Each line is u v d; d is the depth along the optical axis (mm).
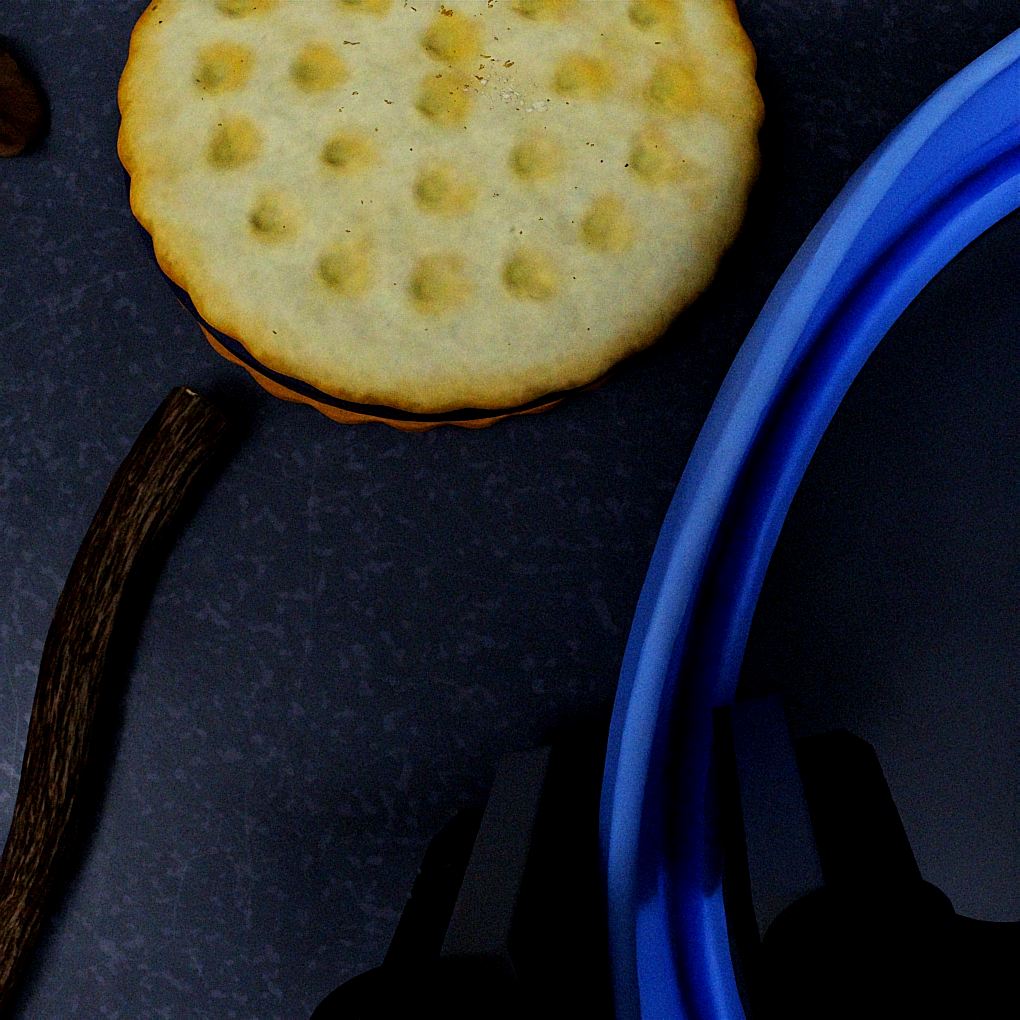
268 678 114
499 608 115
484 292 99
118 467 114
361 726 114
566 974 79
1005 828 111
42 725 106
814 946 60
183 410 107
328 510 115
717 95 102
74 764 107
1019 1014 53
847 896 61
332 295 98
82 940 113
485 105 99
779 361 82
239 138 99
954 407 113
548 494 115
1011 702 111
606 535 115
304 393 107
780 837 75
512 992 72
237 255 98
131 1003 112
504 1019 69
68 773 106
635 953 80
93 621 107
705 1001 102
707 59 102
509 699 114
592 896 96
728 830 79
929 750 111
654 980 96
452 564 115
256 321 98
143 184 98
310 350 98
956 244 107
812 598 113
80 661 107
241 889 113
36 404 114
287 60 99
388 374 99
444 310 99
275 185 98
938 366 114
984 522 112
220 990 113
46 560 114
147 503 107
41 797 105
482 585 115
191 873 113
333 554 115
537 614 115
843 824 81
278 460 115
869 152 117
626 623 115
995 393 113
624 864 80
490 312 99
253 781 114
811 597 113
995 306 114
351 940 113
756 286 116
